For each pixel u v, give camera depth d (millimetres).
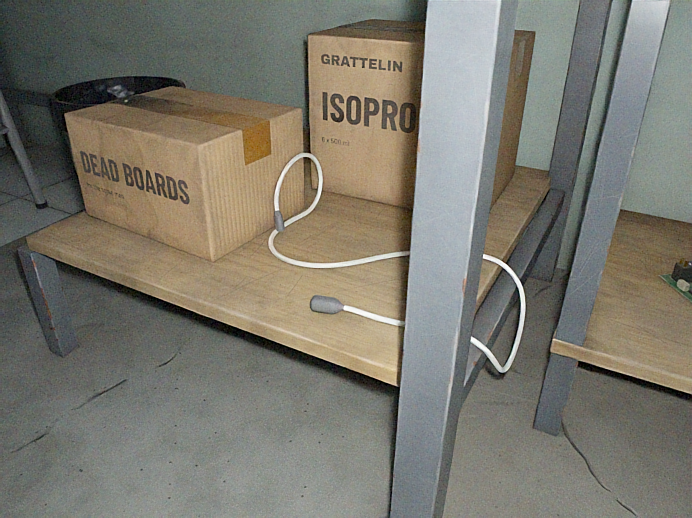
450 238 350
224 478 610
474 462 632
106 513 569
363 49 703
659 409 704
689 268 694
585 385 744
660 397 723
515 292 644
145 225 687
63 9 1337
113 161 667
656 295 684
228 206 639
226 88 1202
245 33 1118
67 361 778
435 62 306
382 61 699
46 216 1190
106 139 657
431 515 478
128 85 1105
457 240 349
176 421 683
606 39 819
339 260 651
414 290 381
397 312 561
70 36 1366
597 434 668
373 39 693
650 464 627
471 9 285
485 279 617
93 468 618
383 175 771
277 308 566
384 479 612
